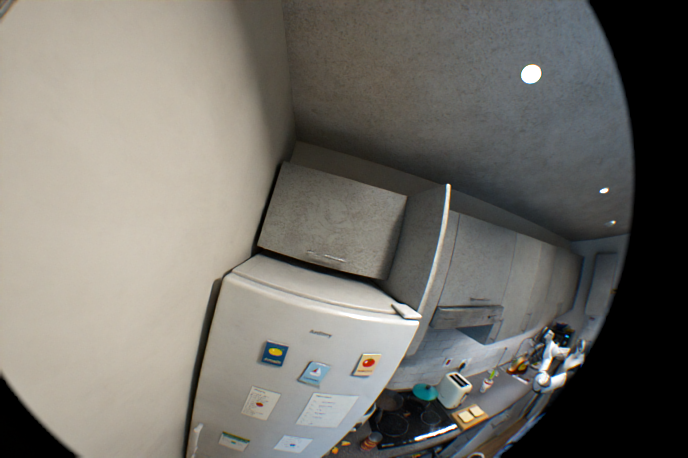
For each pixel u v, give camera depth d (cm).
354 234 73.4
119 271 15.5
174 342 28.1
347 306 45.2
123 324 15.2
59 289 7.3
